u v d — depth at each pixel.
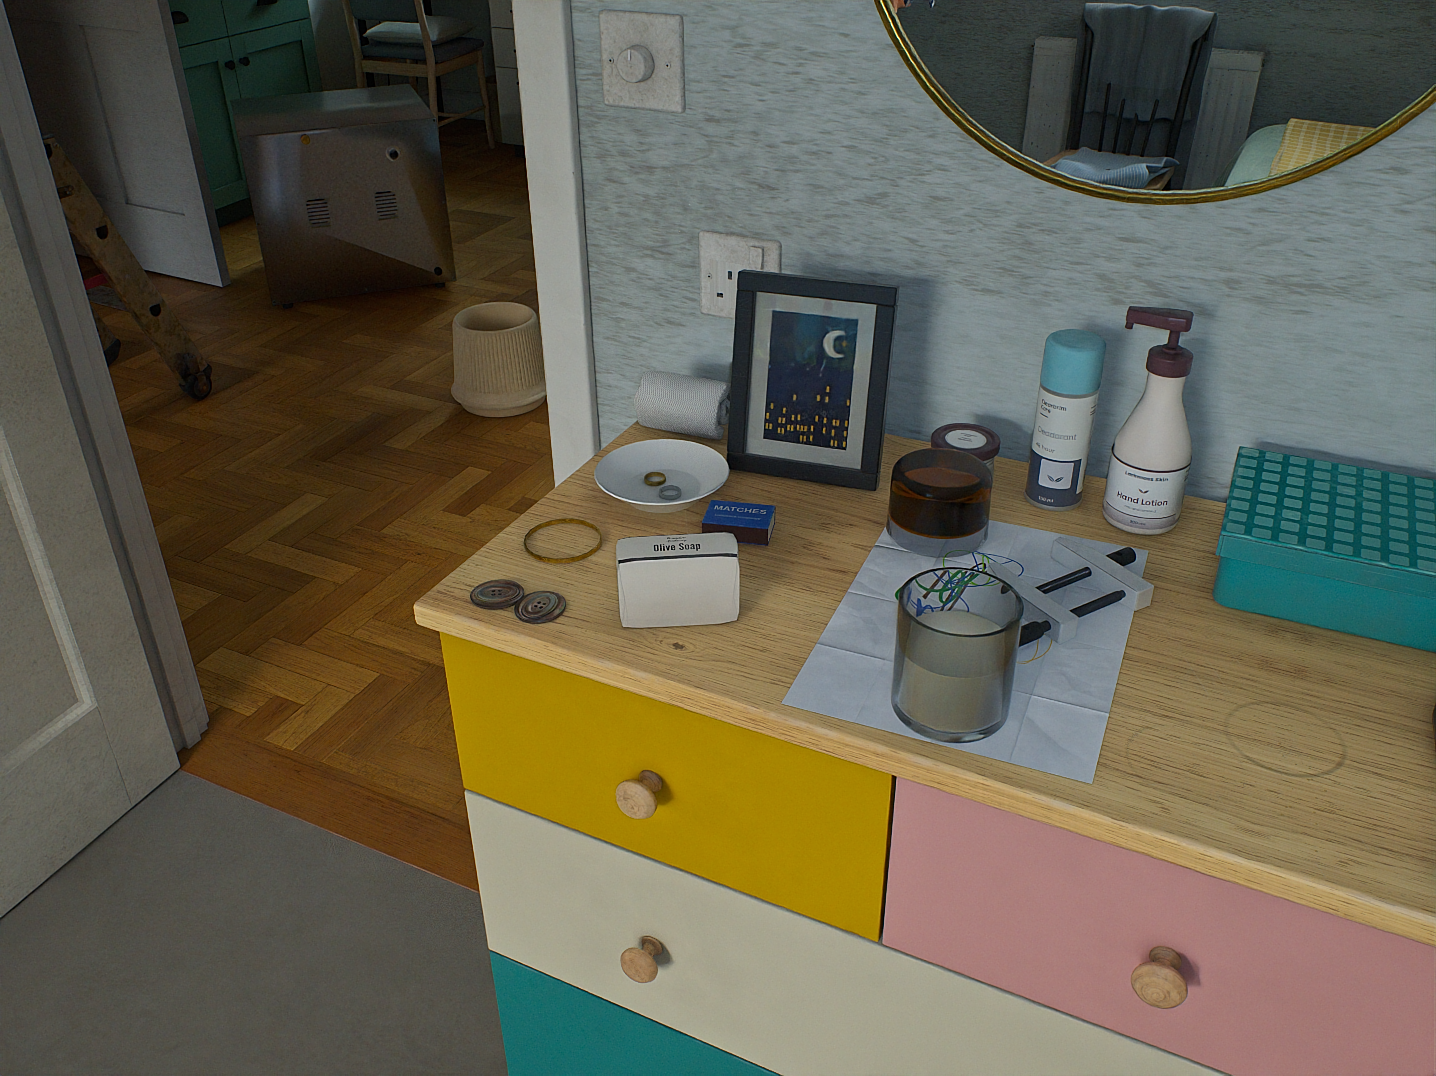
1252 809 0.773
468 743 1.049
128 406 3.485
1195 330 1.052
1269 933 0.768
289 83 4.923
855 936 0.946
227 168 4.744
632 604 0.930
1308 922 0.752
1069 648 0.914
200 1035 1.748
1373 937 0.736
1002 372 1.149
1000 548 1.031
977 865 0.852
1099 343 1.015
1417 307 0.967
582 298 1.306
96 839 2.072
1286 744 0.823
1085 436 1.049
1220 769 0.804
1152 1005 0.798
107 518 2.000
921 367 1.184
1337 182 0.951
